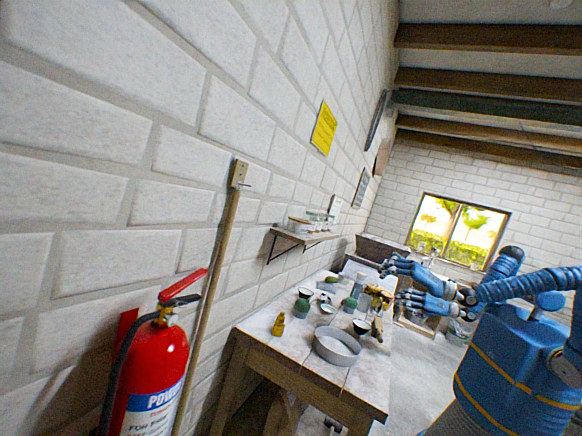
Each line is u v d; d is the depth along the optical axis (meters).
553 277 0.932
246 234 0.933
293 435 1.214
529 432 1.158
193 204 0.650
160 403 0.509
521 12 1.572
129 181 0.487
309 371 0.936
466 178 3.861
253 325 1.111
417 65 2.374
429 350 3.293
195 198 0.650
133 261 0.547
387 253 2.615
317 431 1.398
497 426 1.213
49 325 0.442
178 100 0.521
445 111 2.396
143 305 0.613
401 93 2.545
